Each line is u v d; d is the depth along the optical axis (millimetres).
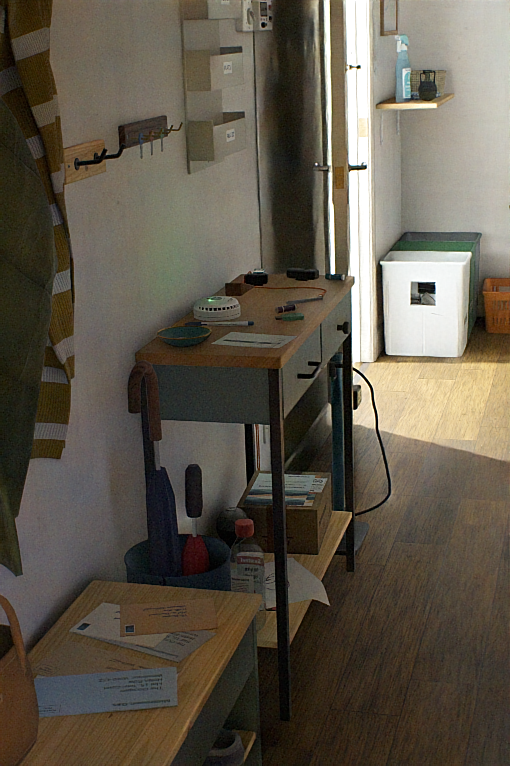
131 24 2435
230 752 2089
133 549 2419
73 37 2165
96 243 2306
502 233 5974
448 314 5335
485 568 3317
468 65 5796
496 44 5737
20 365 1572
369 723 2604
